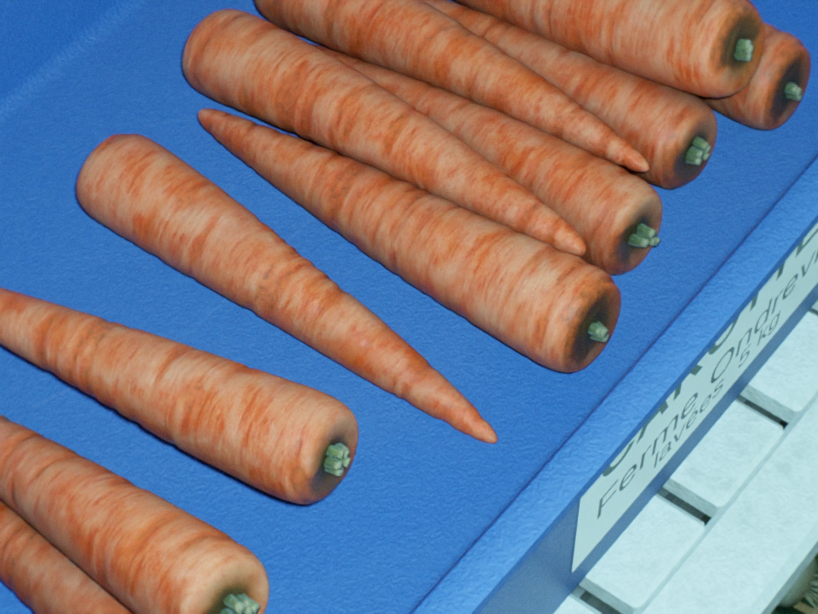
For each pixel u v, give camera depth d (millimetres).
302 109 619
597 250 584
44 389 593
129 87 671
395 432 572
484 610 468
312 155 615
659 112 601
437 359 587
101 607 511
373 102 608
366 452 569
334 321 577
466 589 437
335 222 607
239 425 524
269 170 622
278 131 631
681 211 615
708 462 564
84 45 685
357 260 614
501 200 582
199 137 653
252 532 555
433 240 581
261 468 522
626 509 530
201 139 653
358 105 609
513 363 584
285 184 618
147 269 619
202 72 642
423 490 559
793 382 579
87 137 658
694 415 535
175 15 692
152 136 655
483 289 569
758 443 567
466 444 567
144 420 544
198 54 642
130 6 695
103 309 611
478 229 578
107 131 659
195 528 491
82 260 624
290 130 632
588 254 588
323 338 579
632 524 553
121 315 608
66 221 635
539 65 626
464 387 580
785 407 577
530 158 596
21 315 568
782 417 582
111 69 678
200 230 594
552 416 571
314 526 554
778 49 609
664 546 548
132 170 605
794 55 611
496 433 569
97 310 610
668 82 600
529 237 576
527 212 579
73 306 612
